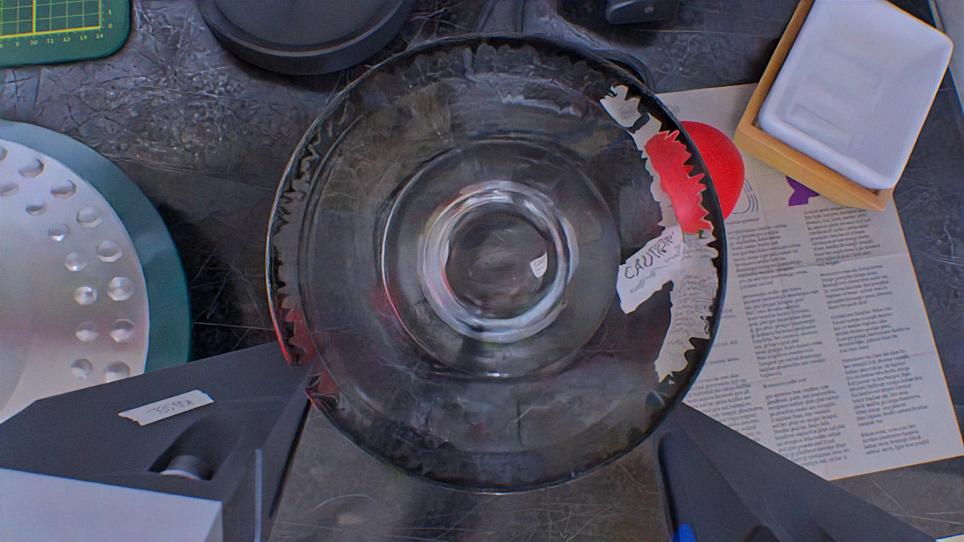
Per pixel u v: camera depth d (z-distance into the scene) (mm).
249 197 372
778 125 347
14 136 318
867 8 373
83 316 290
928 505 359
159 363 301
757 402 364
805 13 379
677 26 413
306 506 339
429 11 404
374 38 379
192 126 379
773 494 101
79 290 290
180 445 82
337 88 389
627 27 411
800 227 388
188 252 363
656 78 404
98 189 313
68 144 324
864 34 383
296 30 376
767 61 412
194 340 353
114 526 63
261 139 380
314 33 376
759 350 371
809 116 375
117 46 383
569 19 409
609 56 401
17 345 280
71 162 316
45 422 79
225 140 378
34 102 376
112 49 382
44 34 382
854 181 357
